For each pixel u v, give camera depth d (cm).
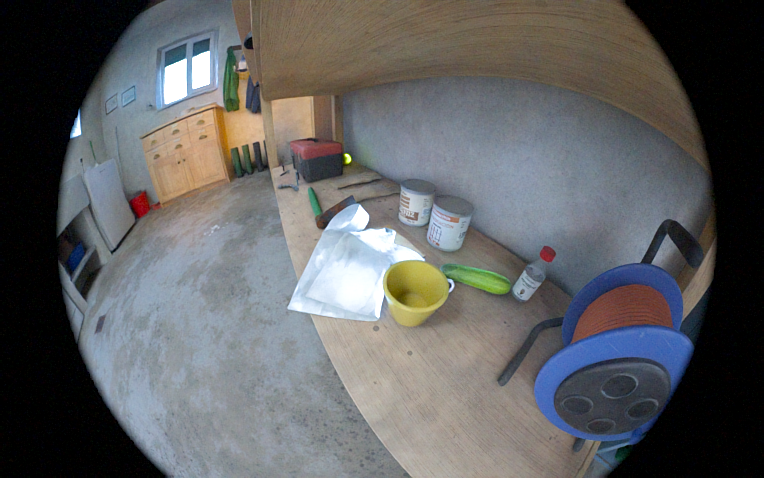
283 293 61.8
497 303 35.0
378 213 64.1
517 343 26.7
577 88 16.8
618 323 8.2
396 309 27.3
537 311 32.0
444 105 57.6
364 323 31.5
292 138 214.2
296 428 26.3
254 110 154.6
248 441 18.6
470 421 16.7
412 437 15.5
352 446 24.8
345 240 46.5
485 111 46.2
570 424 7.5
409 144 80.7
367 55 30.1
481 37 15.3
